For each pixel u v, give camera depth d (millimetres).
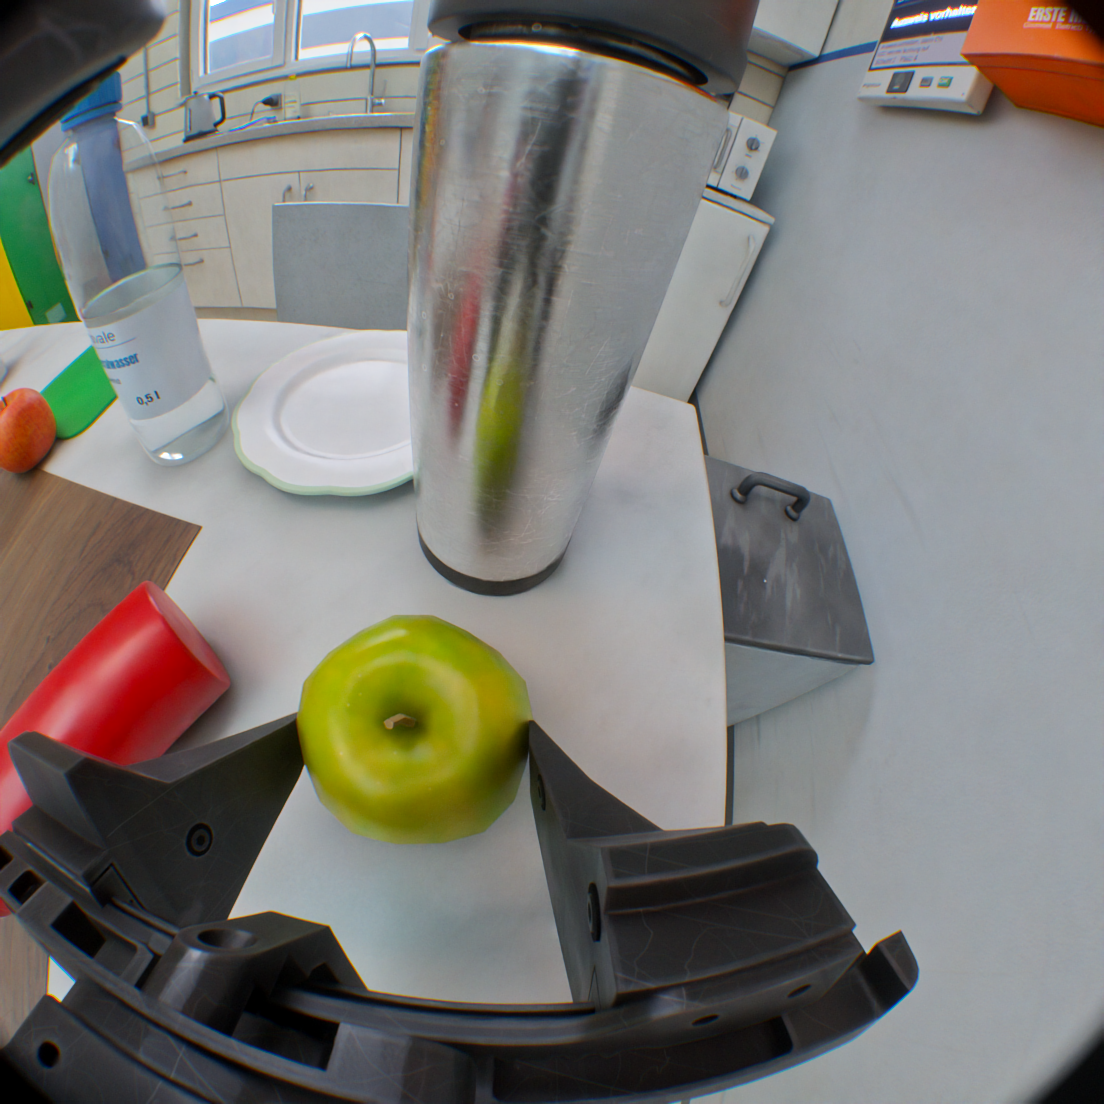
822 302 737
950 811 273
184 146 745
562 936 64
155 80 706
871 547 542
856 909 325
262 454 200
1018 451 287
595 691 178
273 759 90
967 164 270
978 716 286
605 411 121
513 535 156
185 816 58
